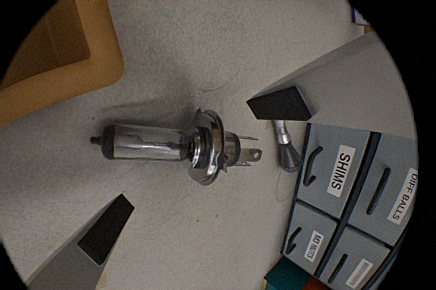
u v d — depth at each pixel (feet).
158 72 0.318
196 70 0.362
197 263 0.605
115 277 0.410
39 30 0.185
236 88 0.446
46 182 0.264
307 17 0.533
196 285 0.656
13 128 0.215
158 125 0.353
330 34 0.667
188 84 0.362
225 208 0.594
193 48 0.342
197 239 0.557
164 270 0.511
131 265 0.428
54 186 0.273
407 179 0.512
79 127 0.270
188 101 0.376
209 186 0.508
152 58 0.303
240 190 0.614
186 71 0.350
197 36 0.337
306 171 0.727
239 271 0.866
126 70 0.284
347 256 0.791
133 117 0.318
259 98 0.186
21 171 0.237
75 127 0.267
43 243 0.285
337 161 0.704
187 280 0.605
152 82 0.317
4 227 0.235
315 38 0.602
